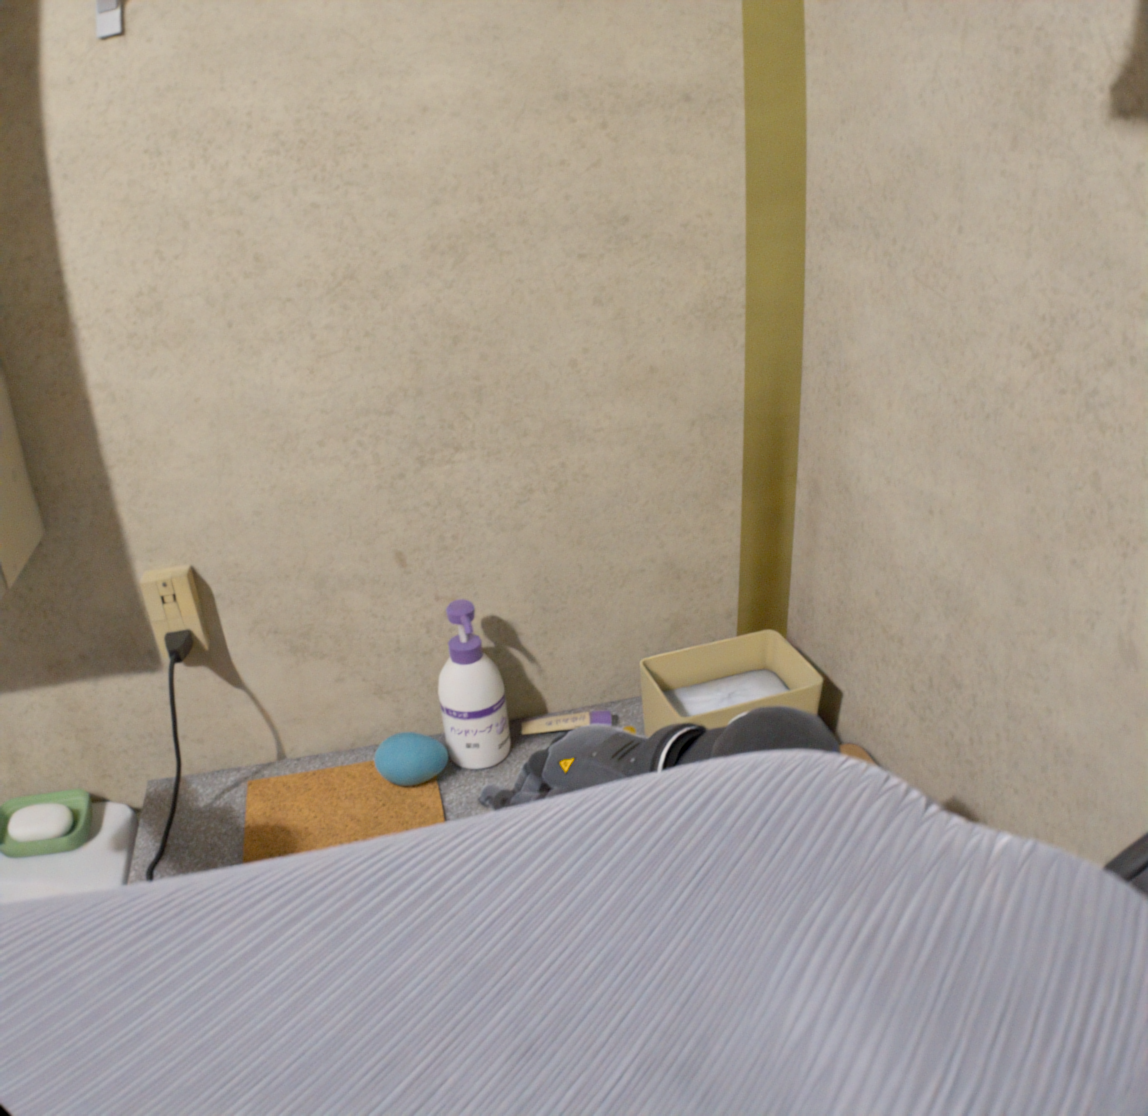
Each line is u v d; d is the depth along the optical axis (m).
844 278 0.848
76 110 0.670
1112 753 0.578
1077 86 0.491
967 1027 0.159
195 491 0.855
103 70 0.662
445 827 0.261
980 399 0.679
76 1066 0.163
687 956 0.198
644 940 0.204
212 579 0.899
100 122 0.682
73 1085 0.157
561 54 0.766
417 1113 0.160
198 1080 0.165
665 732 0.503
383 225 0.796
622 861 0.232
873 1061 0.157
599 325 0.892
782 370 0.967
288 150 0.743
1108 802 0.585
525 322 0.872
